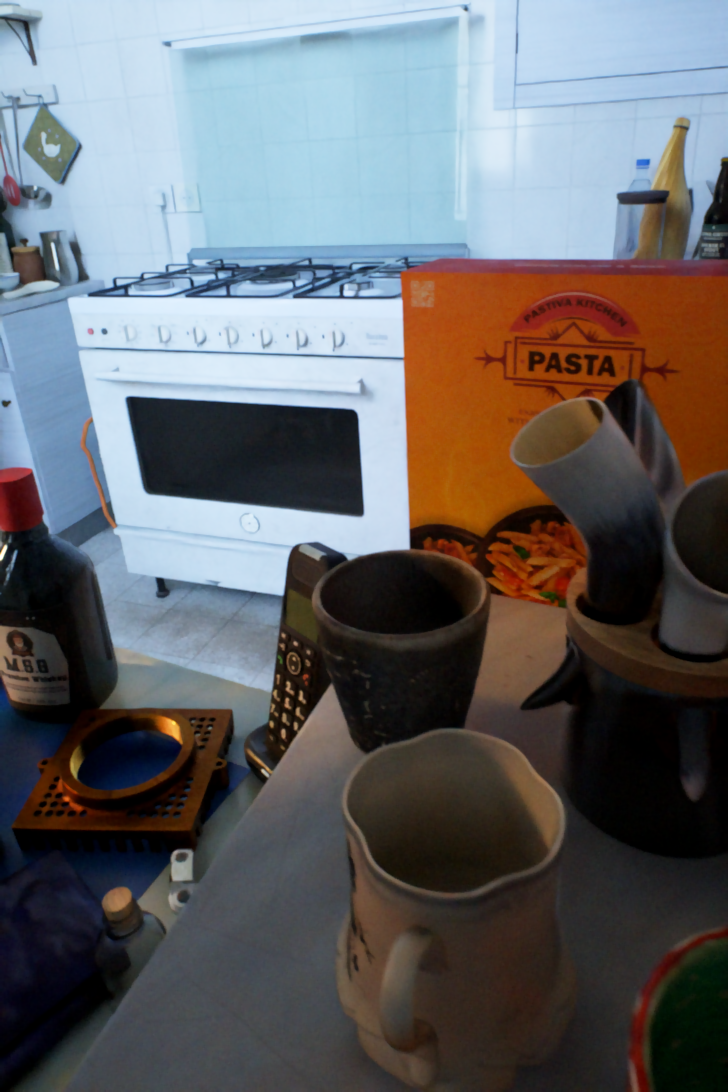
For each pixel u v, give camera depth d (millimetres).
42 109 2490
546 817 250
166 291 1986
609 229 2095
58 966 457
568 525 488
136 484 2148
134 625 2268
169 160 2444
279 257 2316
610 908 313
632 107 1955
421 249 2160
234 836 357
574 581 349
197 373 1918
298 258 2304
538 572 512
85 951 465
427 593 412
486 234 2211
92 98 2443
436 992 232
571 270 435
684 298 402
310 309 1741
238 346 1851
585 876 327
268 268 2251
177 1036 277
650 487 296
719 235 1640
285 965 299
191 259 2425
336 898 324
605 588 314
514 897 221
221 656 2101
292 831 358
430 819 288
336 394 1809
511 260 486
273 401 1877
